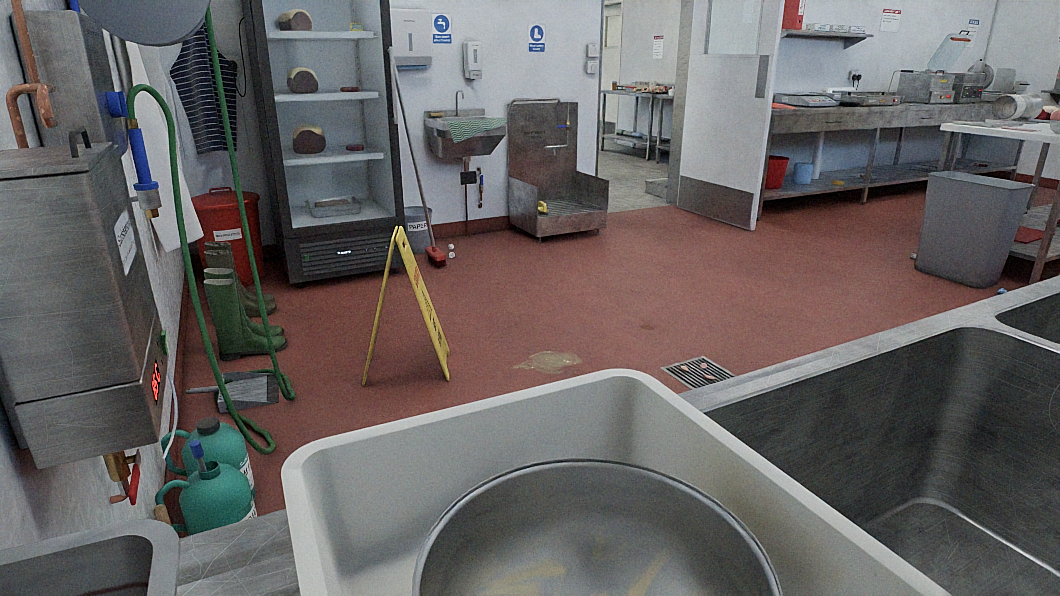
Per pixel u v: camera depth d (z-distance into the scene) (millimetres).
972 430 880
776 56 4218
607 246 4304
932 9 6154
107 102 1229
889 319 3096
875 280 3652
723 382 692
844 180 5670
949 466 913
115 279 746
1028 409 809
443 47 4049
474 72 4101
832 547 347
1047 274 3768
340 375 2547
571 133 4675
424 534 468
